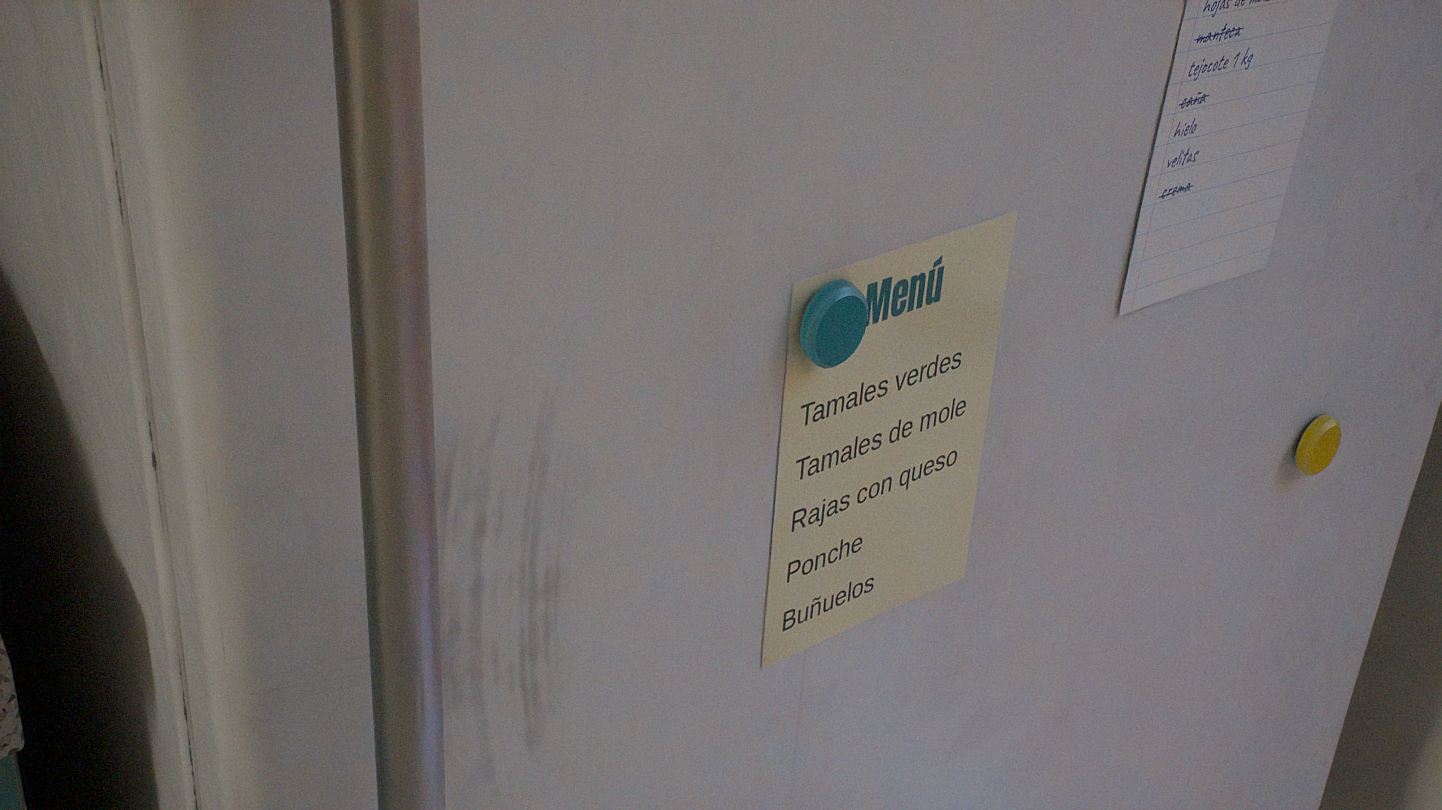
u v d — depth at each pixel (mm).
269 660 489
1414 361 848
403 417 415
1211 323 721
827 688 664
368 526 434
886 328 592
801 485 601
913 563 663
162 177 414
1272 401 781
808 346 559
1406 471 897
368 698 518
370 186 384
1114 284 666
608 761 601
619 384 526
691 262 523
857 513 627
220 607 475
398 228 391
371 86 373
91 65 451
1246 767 935
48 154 539
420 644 451
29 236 616
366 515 433
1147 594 788
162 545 525
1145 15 606
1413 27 716
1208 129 658
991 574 701
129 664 628
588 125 476
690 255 521
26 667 1008
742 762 651
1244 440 781
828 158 540
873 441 615
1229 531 809
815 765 682
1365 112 722
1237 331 736
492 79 451
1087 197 631
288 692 498
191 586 484
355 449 475
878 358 597
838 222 555
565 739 582
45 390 671
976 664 724
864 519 632
